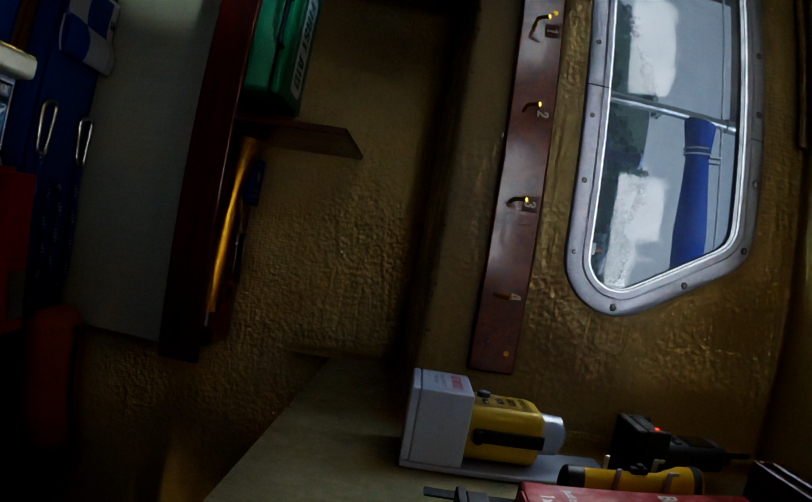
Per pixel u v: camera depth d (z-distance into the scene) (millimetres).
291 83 1022
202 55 1034
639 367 794
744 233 762
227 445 1221
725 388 763
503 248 827
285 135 1026
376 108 1289
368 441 724
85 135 1050
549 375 822
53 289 1014
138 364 1187
